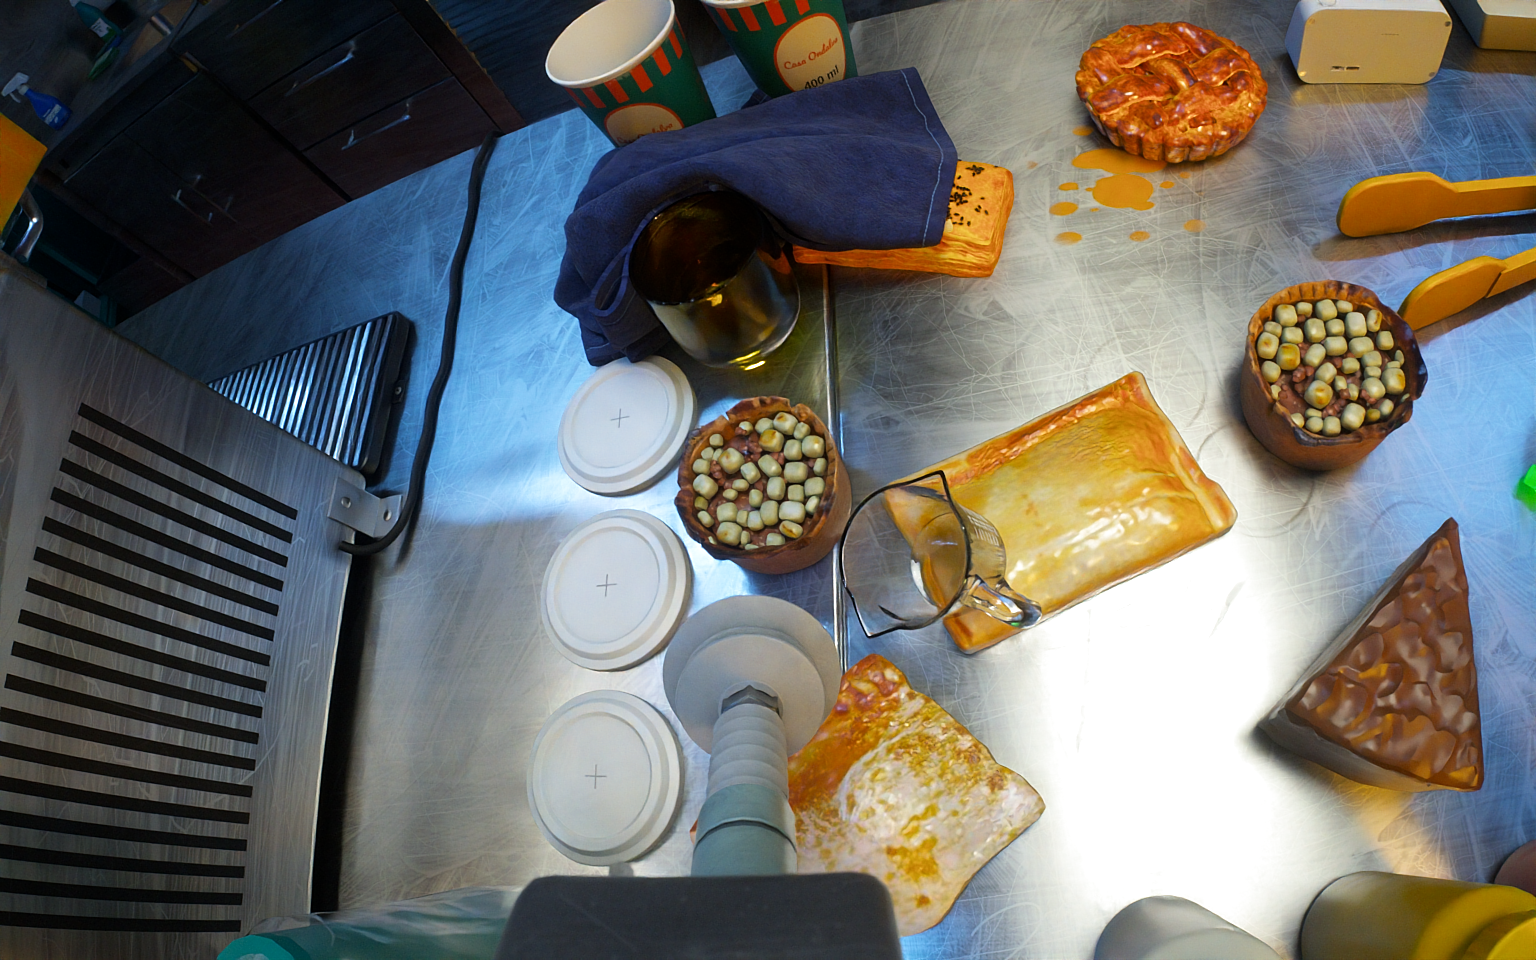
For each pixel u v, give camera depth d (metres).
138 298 2.683
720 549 0.386
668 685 0.202
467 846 0.430
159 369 0.387
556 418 0.515
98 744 0.328
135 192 1.961
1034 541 0.351
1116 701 0.339
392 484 0.553
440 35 1.617
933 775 0.332
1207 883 0.298
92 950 0.297
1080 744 0.339
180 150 1.840
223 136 1.820
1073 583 0.346
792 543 0.373
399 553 0.527
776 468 0.395
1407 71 0.370
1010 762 0.347
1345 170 0.378
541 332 0.550
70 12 1.817
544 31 1.644
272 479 0.462
